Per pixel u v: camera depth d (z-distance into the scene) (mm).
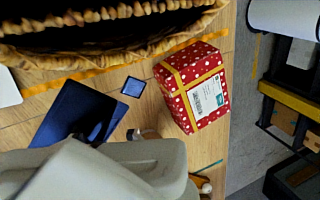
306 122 1761
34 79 405
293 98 1689
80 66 313
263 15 1420
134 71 485
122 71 473
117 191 84
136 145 200
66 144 86
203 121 534
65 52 324
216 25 513
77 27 373
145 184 98
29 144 467
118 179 87
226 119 711
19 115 427
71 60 303
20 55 261
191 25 346
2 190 147
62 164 79
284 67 1887
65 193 79
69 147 85
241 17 1558
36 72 401
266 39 1774
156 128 601
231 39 552
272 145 2773
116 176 88
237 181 2874
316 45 1601
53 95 436
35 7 339
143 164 175
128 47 380
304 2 1170
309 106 1578
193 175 776
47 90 425
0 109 407
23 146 464
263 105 2233
